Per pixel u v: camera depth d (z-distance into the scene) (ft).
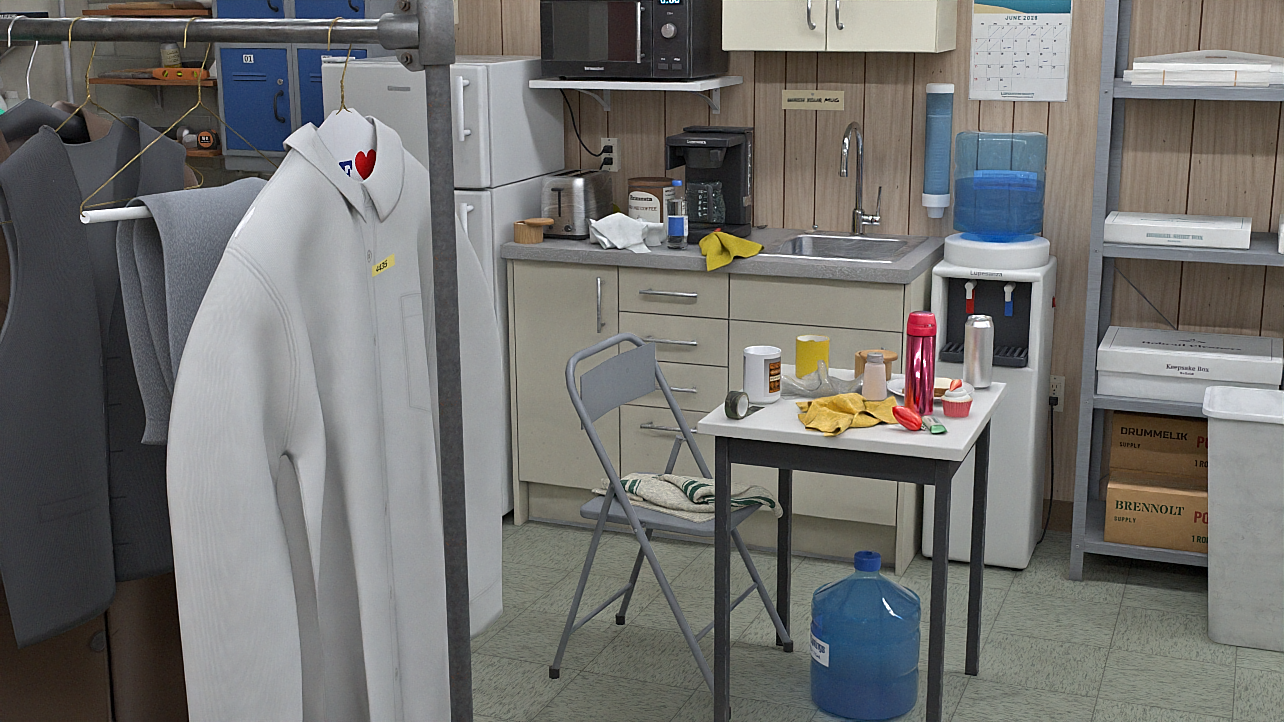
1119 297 15.115
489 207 15.184
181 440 5.095
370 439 5.639
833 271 14.078
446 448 5.723
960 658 12.857
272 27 5.599
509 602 14.087
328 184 5.392
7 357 5.725
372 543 5.680
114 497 6.427
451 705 5.987
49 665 6.454
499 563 6.948
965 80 15.199
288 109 17.005
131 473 6.446
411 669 6.117
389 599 5.893
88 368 6.060
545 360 15.541
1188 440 14.516
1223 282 14.726
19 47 17.924
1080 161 14.965
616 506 12.219
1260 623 12.925
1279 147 14.279
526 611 13.882
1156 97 13.305
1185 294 14.879
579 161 16.930
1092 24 14.645
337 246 5.454
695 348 14.901
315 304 5.499
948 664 12.744
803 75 15.789
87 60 18.972
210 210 5.792
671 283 14.842
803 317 14.423
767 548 15.320
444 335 5.619
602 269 15.081
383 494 5.821
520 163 15.740
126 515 6.458
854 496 14.633
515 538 15.726
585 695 12.226
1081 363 15.395
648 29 14.930
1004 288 14.297
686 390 14.878
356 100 15.349
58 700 6.521
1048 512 15.523
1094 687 12.311
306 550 5.598
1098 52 14.681
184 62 18.142
